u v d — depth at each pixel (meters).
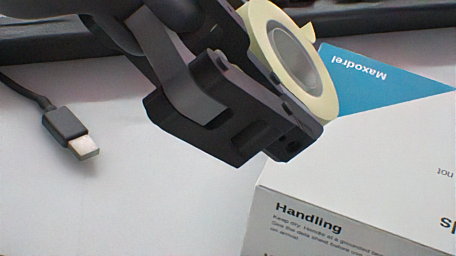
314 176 0.495
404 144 0.513
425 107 0.530
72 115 0.584
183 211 0.561
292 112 0.359
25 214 0.549
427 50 0.659
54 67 0.615
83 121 0.592
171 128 0.322
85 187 0.564
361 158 0.505
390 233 0.478
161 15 0.325
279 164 0.497
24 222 0.546
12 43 0.594
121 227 0.551
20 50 0.598
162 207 0.562
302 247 0.506
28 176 0.564
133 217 0.555
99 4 0.318
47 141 0.581
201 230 0.555
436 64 0.652
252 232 0.511
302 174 0.495
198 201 0.567
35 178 0.564
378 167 0.502
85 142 0.574
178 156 0.584
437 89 0.539
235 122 0.338
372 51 0.652
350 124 0.517
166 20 0.326
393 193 0.493
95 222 0.551
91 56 0.615
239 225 0.560
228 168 0.583
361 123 0.518
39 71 0.612
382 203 0.489
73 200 0.558
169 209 0.561
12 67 0.612
